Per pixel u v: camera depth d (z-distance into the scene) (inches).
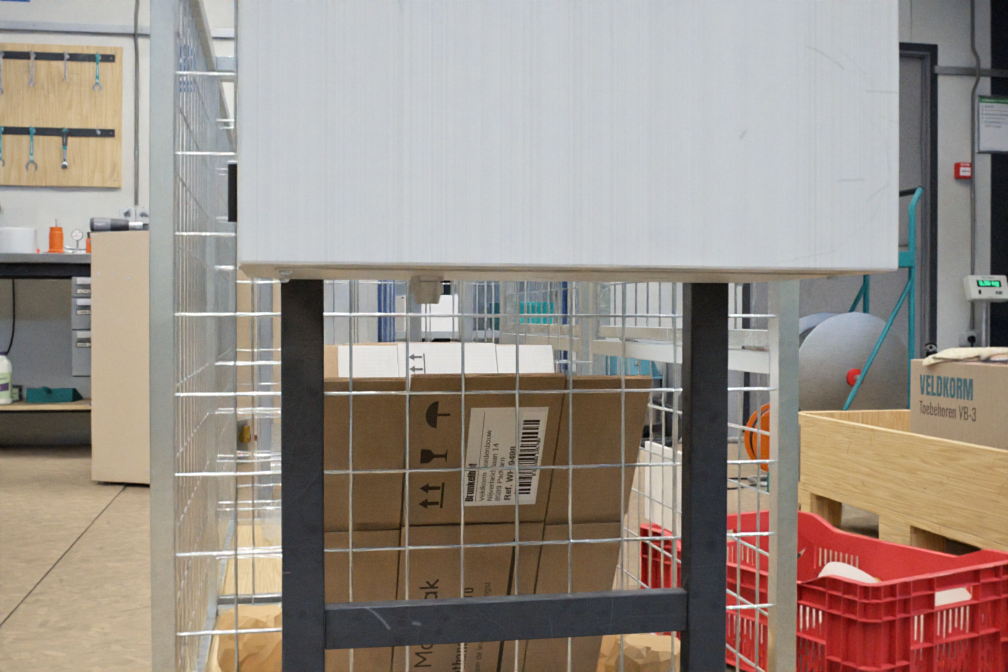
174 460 45.41
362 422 48.51
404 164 31.89
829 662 70.63
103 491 157.94
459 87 32.16
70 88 214.86
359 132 31.64
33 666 78.37
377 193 31.76
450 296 212.47
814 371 146.69
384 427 48.83
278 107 31.20
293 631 42.01
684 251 33.52
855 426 117.24
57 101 214.44
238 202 31.08
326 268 33.02
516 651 48.63
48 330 215.45
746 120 33.83
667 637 58.42
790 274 35.80
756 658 53.75
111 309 162.56
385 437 49.10
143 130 218.25
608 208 33.05
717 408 45.07
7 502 147.88
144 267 160.71
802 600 72.88
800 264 34.23
